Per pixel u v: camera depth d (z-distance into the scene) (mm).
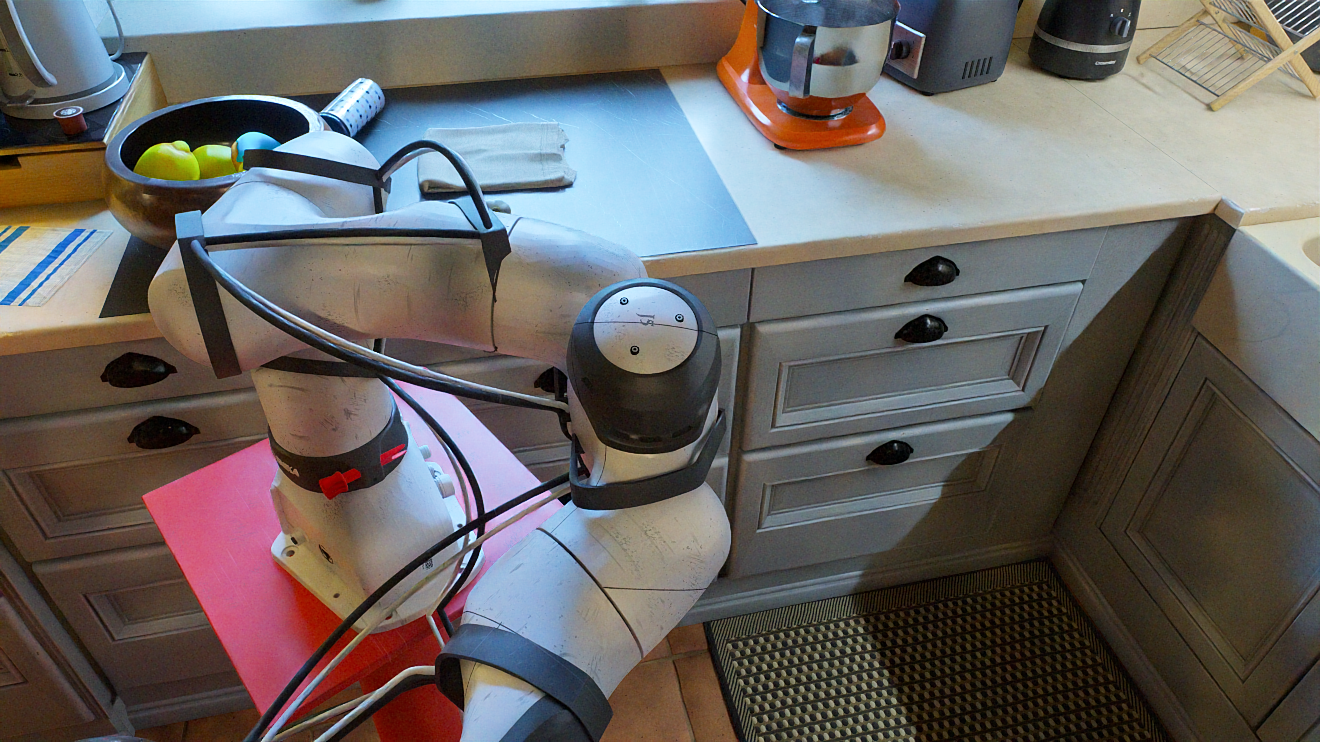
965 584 1913
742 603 1824
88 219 1272
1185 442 1564
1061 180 1407
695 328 590
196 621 1493
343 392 787
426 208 697
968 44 1582
